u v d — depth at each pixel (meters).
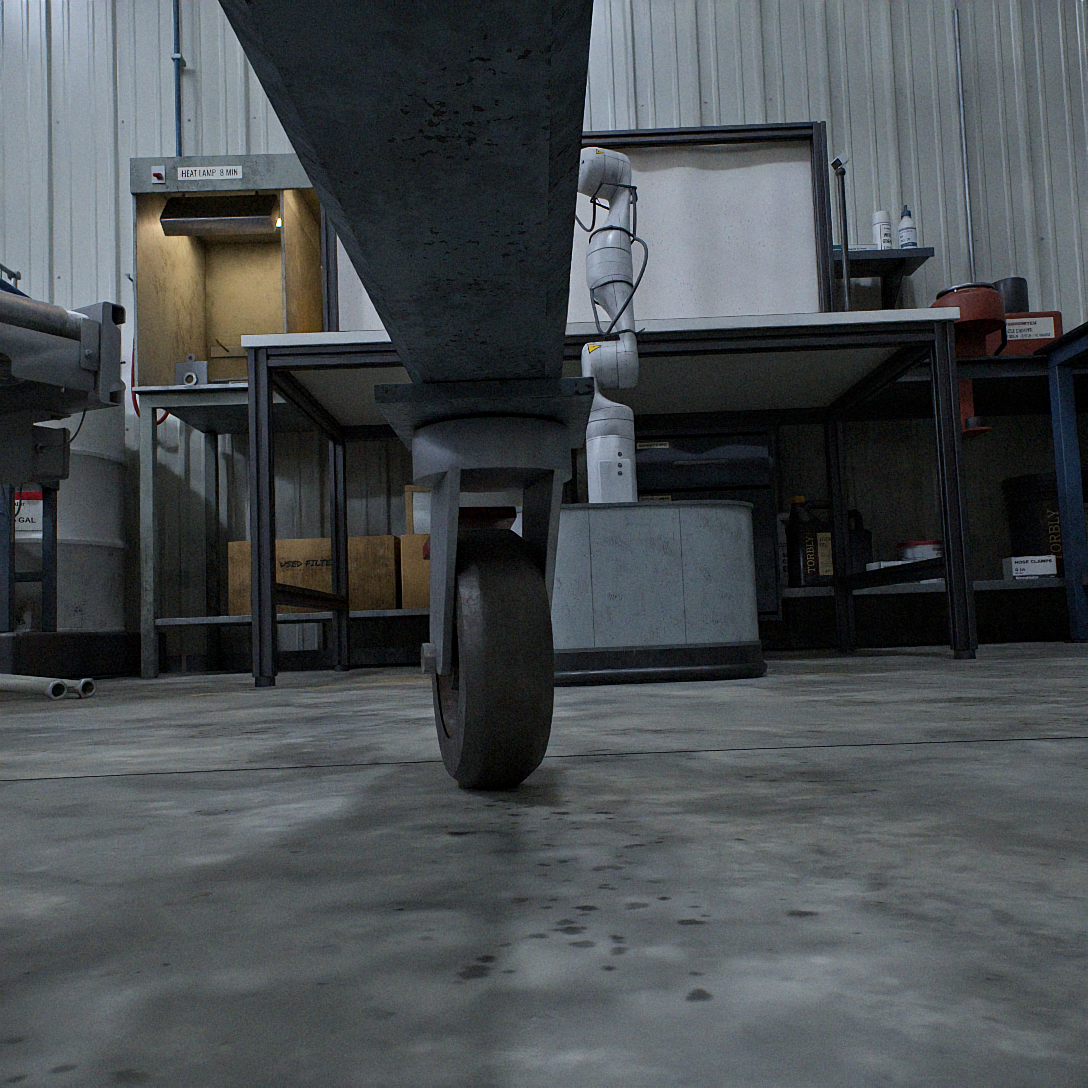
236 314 3.728
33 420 2.089
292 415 3.436
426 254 0.325
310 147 0.255
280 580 3.117
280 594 2.182
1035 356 3.076
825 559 3.128
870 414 3.669
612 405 1.818
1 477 2.020
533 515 0.566
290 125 0.252
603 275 1.873
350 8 0.199
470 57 0.216
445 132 0.248
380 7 0.199
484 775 0.537
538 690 0.513
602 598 1.599
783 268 3.014
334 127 0.243
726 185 3.050
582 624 1.593
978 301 2.932
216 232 3.209
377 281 0.348
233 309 3.729
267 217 3.176
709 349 2.115
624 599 1.601
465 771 0.539
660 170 3.050
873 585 2.566
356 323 3.007
